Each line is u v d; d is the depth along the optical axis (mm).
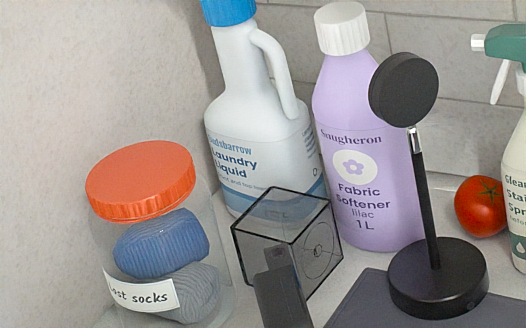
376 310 1117
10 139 1071
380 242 1187
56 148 1126
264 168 1225
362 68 1111
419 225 1186
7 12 1056
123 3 1197
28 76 1085
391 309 1114
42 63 1100
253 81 1208
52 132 1119
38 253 1116
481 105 1224
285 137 1205
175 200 1074
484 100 1217
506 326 1062
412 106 1028
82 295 1176
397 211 1166
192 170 1096
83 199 1166
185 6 1289
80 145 1156
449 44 1205
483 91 1212
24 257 1099
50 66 1110
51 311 1138
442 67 1225
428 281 1099
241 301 1173
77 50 1141
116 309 1203
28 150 1093
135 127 1229
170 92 1278
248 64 1198
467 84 1219
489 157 1253
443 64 1222
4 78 1059
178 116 1294
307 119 1228
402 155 1142
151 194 1060
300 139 1219
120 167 1114
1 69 1055
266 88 1219
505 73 1033
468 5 1169
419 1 1198
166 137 1278
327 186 1325
